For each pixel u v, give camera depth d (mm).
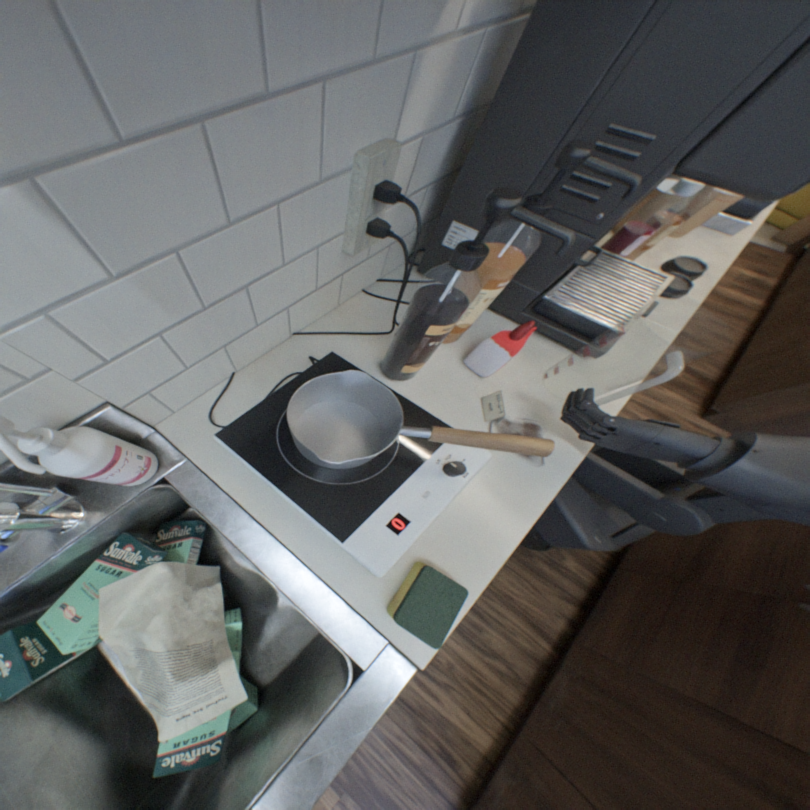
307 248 359
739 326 1723
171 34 158
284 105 222
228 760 353
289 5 182
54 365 253
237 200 253
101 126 166
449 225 457
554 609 1088
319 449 346
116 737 376
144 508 419
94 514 367
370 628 318
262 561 346
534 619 1074
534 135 327
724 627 735
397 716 953
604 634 928
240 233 279
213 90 188
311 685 353
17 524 288
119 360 295
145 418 393
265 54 192
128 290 247
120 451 313
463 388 455
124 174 189
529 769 791
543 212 290
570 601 1100
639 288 467
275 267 346
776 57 219
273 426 364
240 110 206
